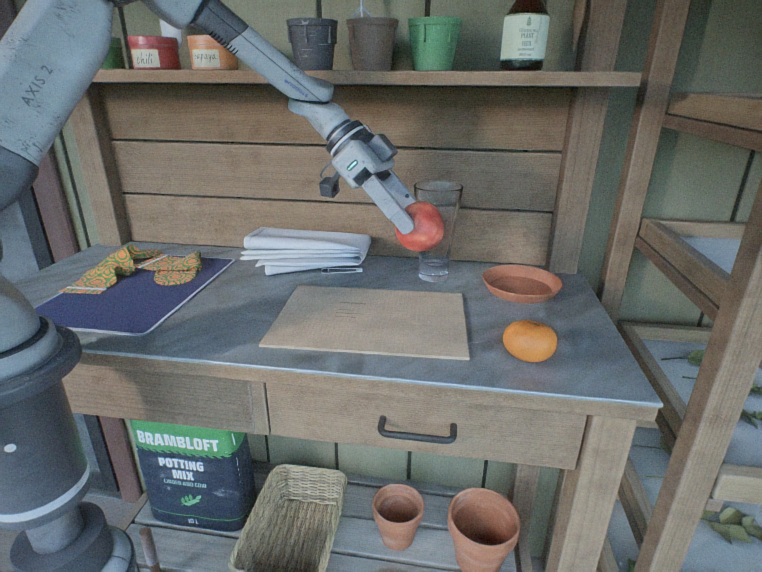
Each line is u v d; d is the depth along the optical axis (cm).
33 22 45.7
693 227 87.0
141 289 85.6
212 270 94.0
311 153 96.1
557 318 76.9
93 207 104.8
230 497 110.4
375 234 100.9
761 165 86.7
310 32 75.2
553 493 124.2
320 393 68.0
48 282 88.9
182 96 95.6
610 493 66.2
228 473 107.6
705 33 80.2
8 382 50.0
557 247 92.5
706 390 56.8
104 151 100.4
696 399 58.8
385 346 67.8
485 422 65.6
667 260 79.3
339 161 64.8
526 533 117.8
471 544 97.6
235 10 90.0
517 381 61.1
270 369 63.9
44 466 56.4
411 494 114.3
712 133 66.7
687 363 88.8
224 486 108.9
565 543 71.2
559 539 73.8
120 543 71.0
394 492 115.7
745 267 50.9
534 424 64.5
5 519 56.7
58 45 47.4
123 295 83.3
